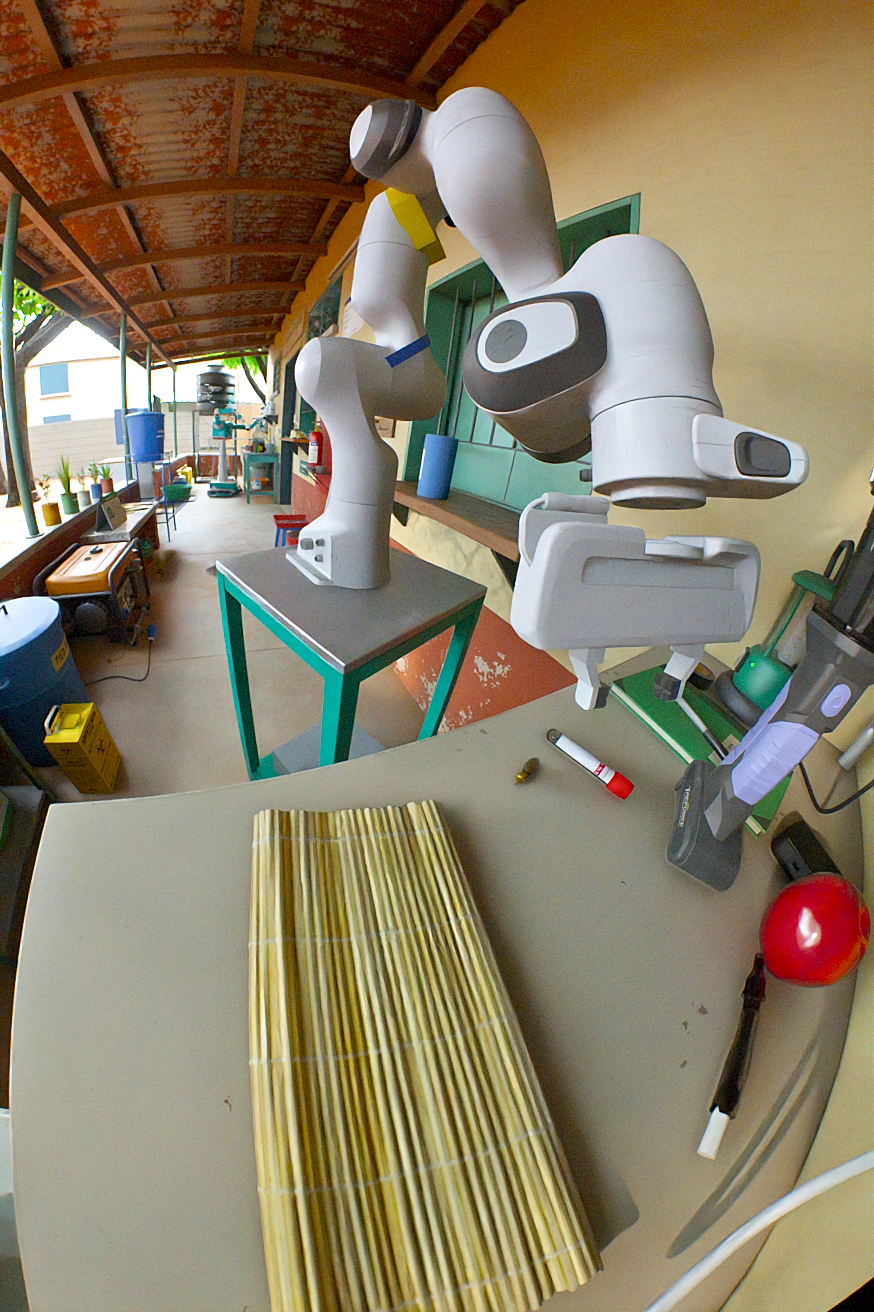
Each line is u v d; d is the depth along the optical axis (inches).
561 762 8.61
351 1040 2.87
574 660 7.36
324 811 7.03
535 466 36.87
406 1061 2.59
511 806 7.34
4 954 12.43
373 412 16.83
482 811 7.23
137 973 3.31
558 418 7.58
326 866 5.58
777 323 7.38
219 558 106.62
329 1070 2.43
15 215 20.65
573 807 7.20
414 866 5.68
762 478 3.63
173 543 116.37
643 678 11.97
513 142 4.49
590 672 6.83
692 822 5.33
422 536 50.50
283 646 67.31
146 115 18.32
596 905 4.82
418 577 24.31
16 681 27.33
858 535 6.46
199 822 6.29
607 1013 2.81
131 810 6.12
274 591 19.87
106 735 35.41
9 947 13.34
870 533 2.32
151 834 5.76
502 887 5.49
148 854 5.36
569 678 27.70
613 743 9.23
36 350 135.27
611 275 4.53
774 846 4.38
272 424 202.71
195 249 64.63
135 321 95.51
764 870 4.14
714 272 9.35
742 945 2.84
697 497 5.02
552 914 4.83
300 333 113.29
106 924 3.88
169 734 43.87
